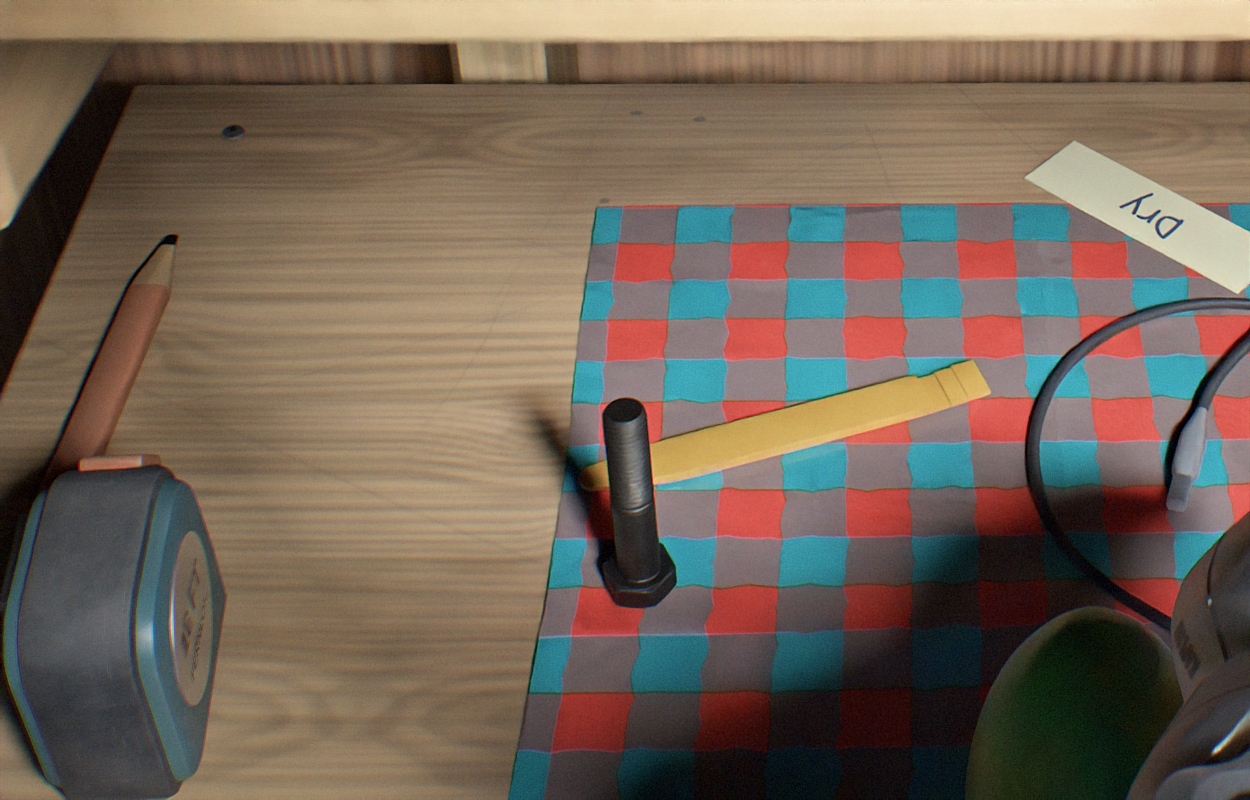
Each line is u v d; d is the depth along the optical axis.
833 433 0.684
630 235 0.762
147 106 0.813
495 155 0.796
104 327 0.718
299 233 0.758
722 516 0.660
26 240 1.074
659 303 0.735
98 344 0.711
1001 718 0.517
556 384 0.704
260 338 0.716
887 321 0.731
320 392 0.697
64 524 0.555
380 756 0.588
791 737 0.596
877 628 0.623
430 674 0.610
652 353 0.715
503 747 0.592
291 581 0.635
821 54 1.034
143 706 0.543
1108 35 0.203
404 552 0.646
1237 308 0.739
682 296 0.738
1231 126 0.822
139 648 0.538
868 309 0.735
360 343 0.716
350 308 0.729
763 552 0.649
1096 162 0.799
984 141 0.811
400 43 1.020
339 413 0.690
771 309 0.734
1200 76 1.050
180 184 0.777
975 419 0.696
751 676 0.612
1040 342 0.724
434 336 0.720
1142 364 0.718
